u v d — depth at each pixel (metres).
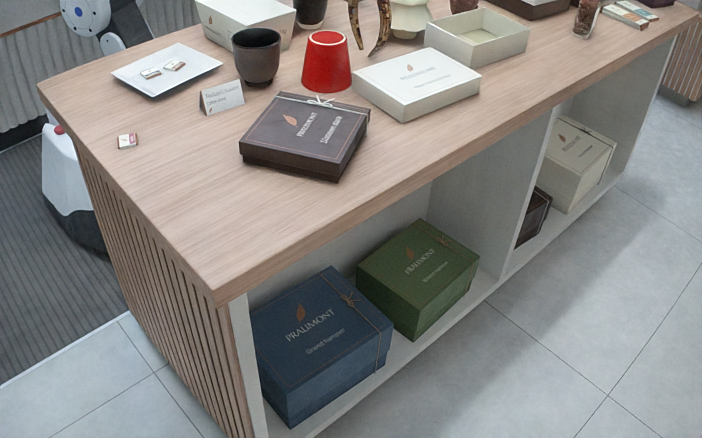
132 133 0.898
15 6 1.845
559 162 1.777
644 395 1.501
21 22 1.899
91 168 1.072
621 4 1.506
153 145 0.886
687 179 2.273
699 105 2.793
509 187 1.429
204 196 0.802
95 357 1.507
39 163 2.119
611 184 2.013
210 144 0.893
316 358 1.212
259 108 0.974
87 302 1.643
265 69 0.986
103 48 1.455
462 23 1.222
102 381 1.454
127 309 1.635
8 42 1.907
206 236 0.745
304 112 0.897
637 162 2.332
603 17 1.427
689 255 1.928
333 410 1.309
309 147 0.829
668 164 2.343
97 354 1.515
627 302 1.753
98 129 0.915
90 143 0.885
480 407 1.469
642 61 1.787
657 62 1.745
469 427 1.425
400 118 0.959
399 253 1.491
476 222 1.582
